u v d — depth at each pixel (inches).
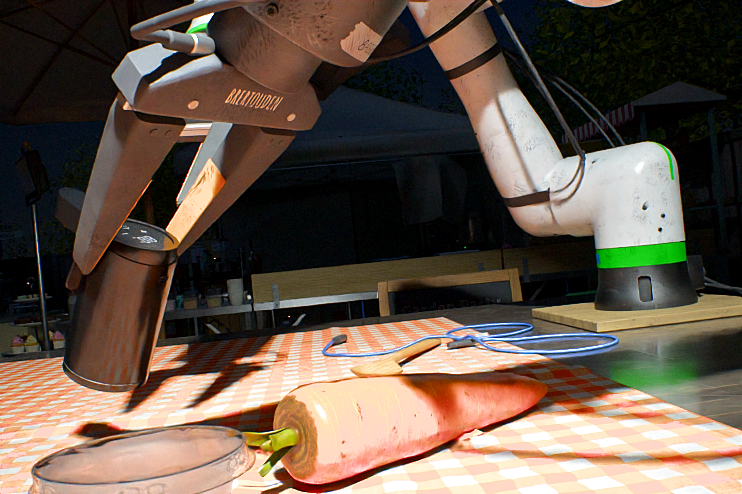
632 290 41.25
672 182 41.40
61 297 540.15
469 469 16.65
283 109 16.67
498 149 46.37
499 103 45.31
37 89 156.64
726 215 204.53
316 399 15.89
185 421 25.15
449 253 158.92
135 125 14.23
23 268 538.43
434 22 43.82
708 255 155.47
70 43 145.73
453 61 44.74
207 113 15.05
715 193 208.89
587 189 43.26
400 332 47.33
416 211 263.63
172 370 39.28
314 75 164.18
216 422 24.62
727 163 201.40
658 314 38.04
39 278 106.17
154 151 15.12
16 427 25.51
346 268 146.88
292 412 16.13
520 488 14.97
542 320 46.24
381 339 44.43
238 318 265.04
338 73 158.01
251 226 378.47
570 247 151.80
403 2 13.98
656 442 17.13
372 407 16.46
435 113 283.43
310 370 34.54
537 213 47.11
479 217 275.47
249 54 14.28
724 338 31.48
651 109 188.53
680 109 191.63
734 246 201.95
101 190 15.56
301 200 380.54
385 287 109.94
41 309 106.15
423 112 285.83
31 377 41.88
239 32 14.17
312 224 381.26
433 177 260.76
